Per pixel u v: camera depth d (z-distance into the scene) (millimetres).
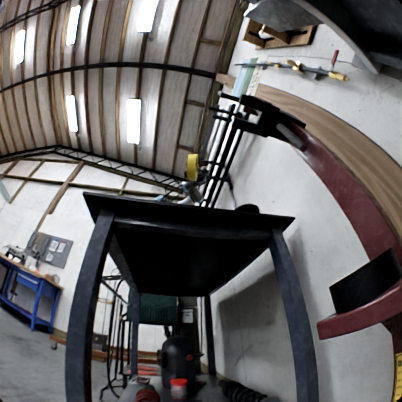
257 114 584
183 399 317
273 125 403
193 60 2500
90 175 4035
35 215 2517
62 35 1773
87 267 276
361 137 267
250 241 568
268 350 460
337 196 235
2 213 2068
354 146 295
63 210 3013
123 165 4507
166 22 1998
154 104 3400
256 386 399
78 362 133
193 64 2599
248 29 628
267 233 476
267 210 728
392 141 171
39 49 1770
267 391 325
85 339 174
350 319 64
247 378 485
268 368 404
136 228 408
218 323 1035
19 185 2946
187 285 956
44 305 1487
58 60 2415
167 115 3566
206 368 1024
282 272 392
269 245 479
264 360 451
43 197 3030
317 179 444
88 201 383
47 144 4363
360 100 242
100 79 2921
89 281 257
